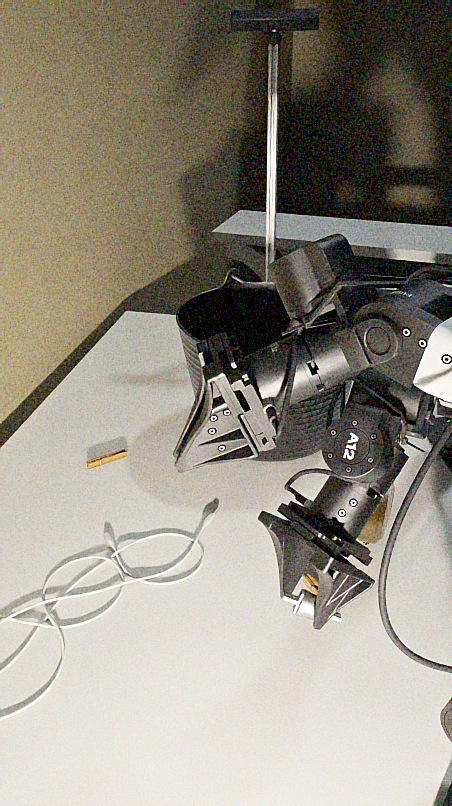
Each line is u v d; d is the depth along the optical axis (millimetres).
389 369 550
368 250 2245
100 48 1627
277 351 607
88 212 1660
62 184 1524
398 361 541
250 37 2931
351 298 579
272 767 739
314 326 595
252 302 1360
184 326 1252
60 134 1492
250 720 787
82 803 711
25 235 1402
